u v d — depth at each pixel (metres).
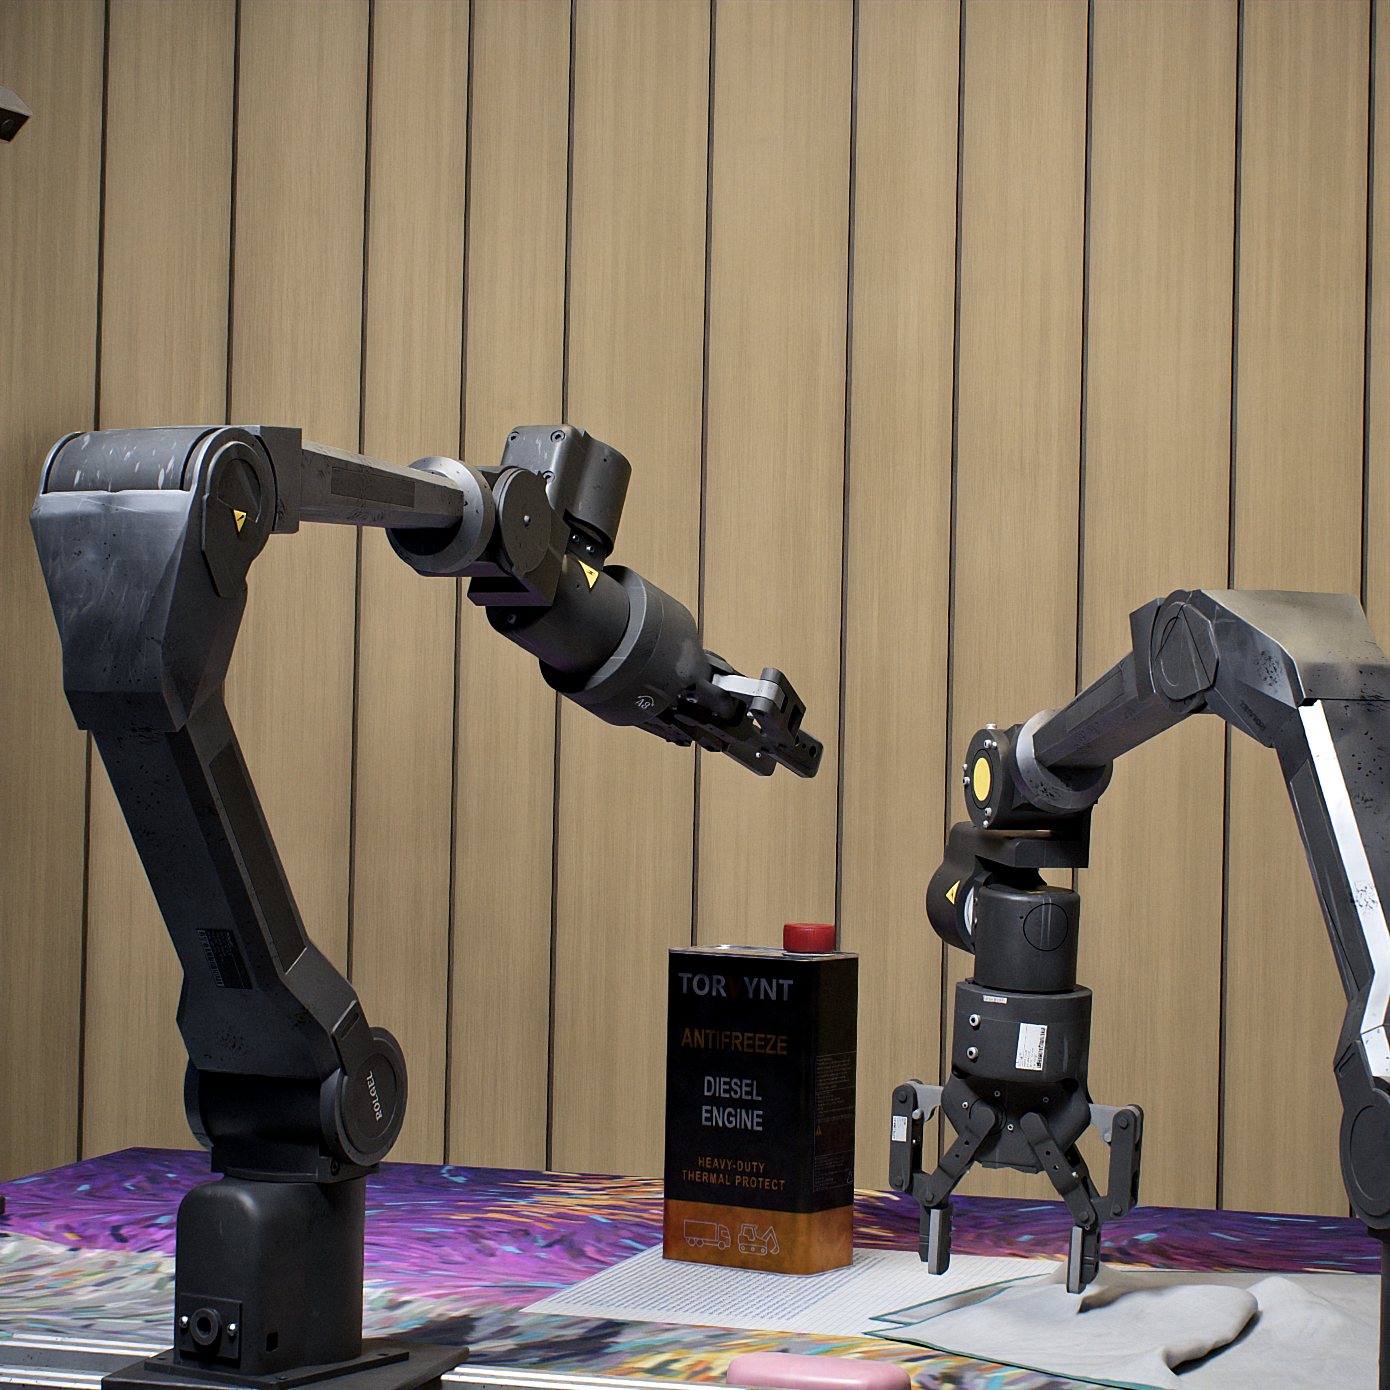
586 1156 2.551
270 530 1.355
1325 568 2.439
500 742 2.573
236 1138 1.440
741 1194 1.942
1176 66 2.471
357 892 2.595
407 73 2.601
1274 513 2.448
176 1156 2.409
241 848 1.365
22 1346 1.510
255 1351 1.393
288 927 1.398
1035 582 2.485
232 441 1.329
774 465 2.531
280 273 2.620
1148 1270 1.974
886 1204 2.236
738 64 2.544
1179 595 1.494
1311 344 2.445
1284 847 2.441
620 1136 2.545
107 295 2.652
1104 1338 1.716
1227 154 2.461
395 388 2.598
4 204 2.673
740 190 2.541
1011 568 2.490
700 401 2.544
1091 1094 2.468
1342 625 1.459
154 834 1.362
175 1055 2.625
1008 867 1.784
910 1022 2.498
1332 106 2.446
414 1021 2.583
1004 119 2.498
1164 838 2.460
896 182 2.515
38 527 1.335
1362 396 2.436
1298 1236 2.126
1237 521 2.454
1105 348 2.478
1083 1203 1.742
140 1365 1.432
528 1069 2.562
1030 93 2.494
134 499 1.316
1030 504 2.488
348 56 2.612
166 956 2.628
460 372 2.586
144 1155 2.411
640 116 2.560
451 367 2.588
